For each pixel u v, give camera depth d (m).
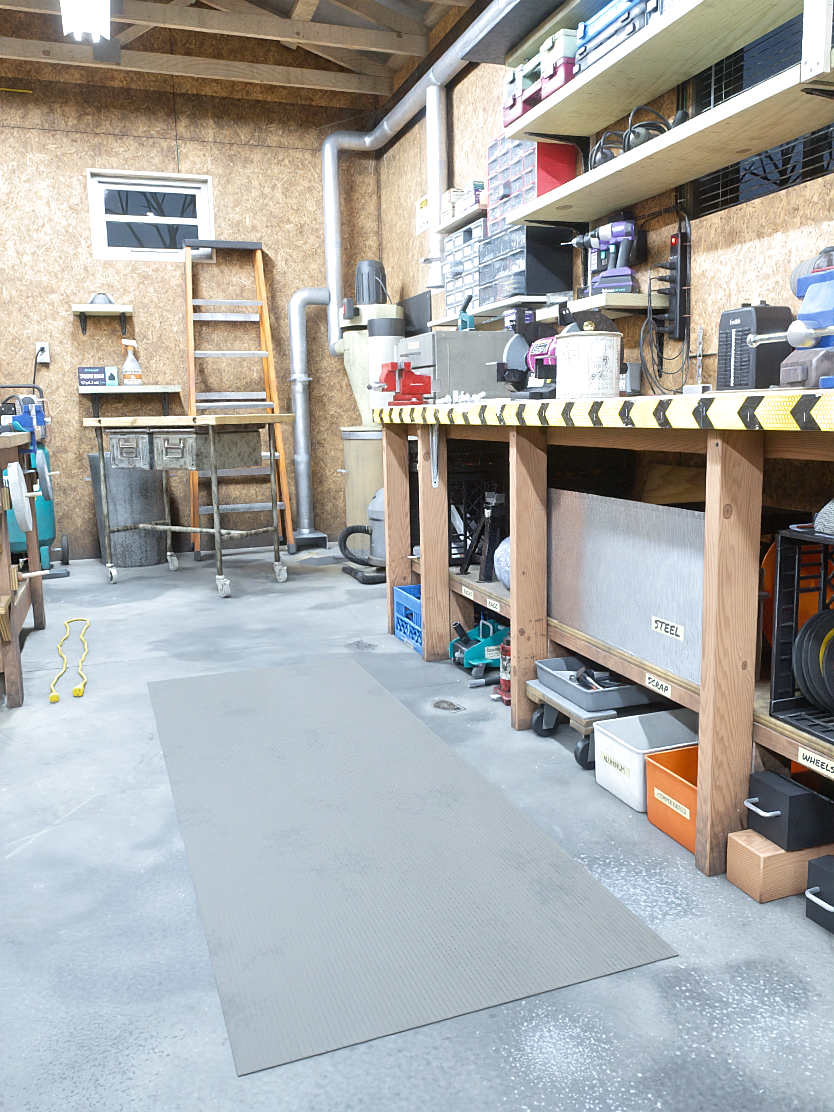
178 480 5.443
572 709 2.077
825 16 1.793
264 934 1.445
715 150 2.356
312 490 5.728
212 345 5.397
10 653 2.591
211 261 5.325
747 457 1.494
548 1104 1.083
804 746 1.468
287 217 5.435
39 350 4.958
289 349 5.553
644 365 2.755
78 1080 1.139
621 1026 1.216
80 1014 1.265
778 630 1.521
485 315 3.847
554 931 1.436
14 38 4.564
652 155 2.391
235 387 5.477
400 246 5.313
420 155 4.883
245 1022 1.237
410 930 1.448
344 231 5.561
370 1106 1.086
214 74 4.900
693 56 2.478
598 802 1.907
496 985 1.305
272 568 4.881
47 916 1.516
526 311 3.452
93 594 4.270
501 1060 1.158
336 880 1.607
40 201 4.981
